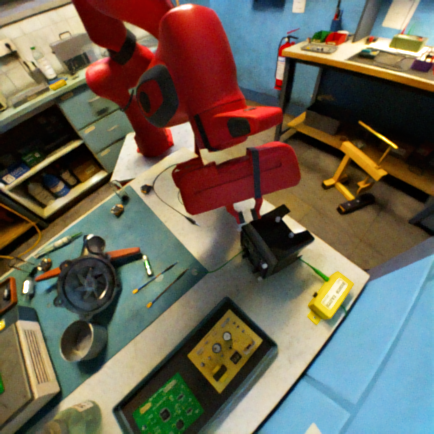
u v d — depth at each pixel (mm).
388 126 1412
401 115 1297
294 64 1664
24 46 1182
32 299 437
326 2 1183
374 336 230
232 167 272
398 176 1224
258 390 296
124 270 450
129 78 569
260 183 295
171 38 199
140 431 279
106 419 295
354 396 180
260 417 275
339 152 1649
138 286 424
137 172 787
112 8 256
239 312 367
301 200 1417
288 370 306
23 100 1063
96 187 1801
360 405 166
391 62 842
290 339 331
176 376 317
